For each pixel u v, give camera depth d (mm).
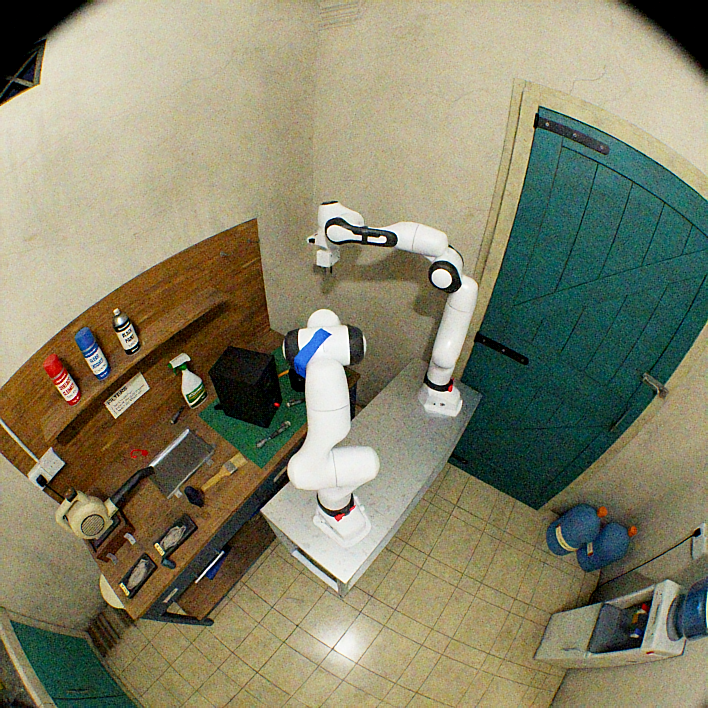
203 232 1048
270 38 607
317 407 735
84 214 575
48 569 767
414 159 1061
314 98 1027
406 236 946
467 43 546
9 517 564
